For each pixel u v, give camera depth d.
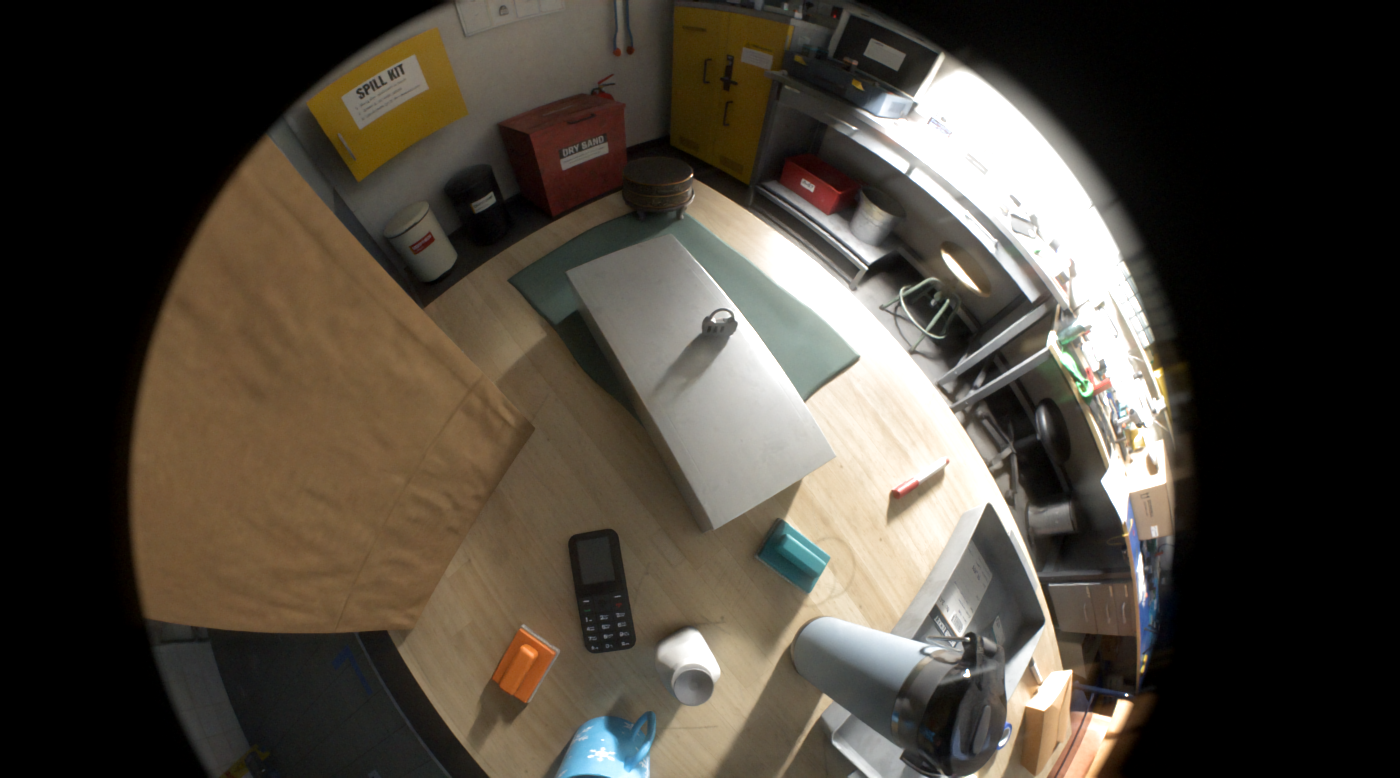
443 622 0.365
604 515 0.389
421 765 1.040
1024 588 0.322
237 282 0.068
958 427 0.410
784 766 0.328
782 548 0.346
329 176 0.661
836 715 0.309
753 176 1.351
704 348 0.341
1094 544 0.802
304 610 0.196
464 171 1.125
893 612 0.362
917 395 0.419
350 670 1.114
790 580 0.366
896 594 0.366
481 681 0.351
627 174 0.406
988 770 0.291
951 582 0.361
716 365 0.337
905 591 0.367
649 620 0.367
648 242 0.373
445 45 0.437
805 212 1.347
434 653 0.357
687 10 0.573
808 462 0.318
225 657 1.043
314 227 0.093
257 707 0.998
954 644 0.344
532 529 0.386
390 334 0.184
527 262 0.465
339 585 0.230
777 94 0.815
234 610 0.123
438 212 1.322
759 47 0.648
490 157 1.218
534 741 0.337
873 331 0.439
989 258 0.962
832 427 0.408
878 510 0.387
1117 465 0.497
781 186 1.389
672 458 0.335
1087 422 0.591
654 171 0.408
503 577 0.376
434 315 0.450
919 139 0.576
